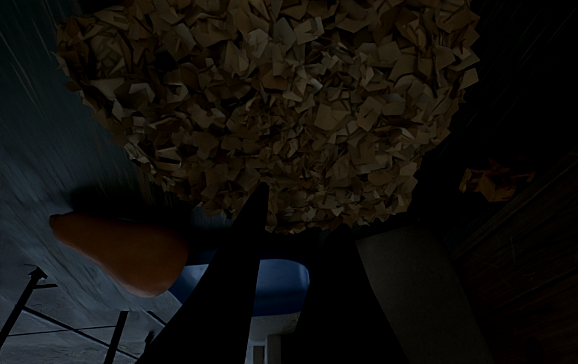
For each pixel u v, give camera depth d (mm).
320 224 222
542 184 544
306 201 189
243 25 115
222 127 150
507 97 207
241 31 114
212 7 113
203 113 142
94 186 251
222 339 60
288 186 178
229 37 121
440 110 148
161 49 122
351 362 87
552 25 172
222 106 145
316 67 129
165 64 127
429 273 283
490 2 161
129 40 128
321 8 113
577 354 470
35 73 176
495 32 173
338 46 121
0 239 1272
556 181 528
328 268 114
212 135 153
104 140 216
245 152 163
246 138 154
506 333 590
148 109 135
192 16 120
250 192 182
